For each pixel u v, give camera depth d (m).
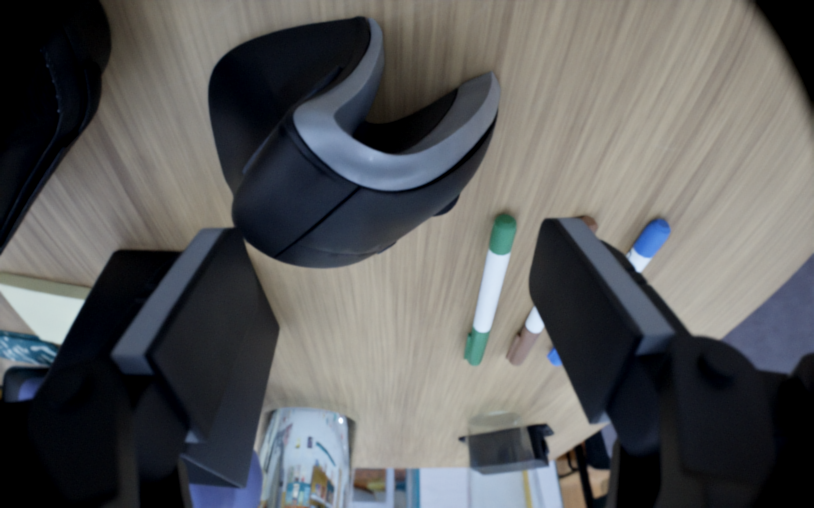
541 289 0.083
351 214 0.094
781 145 0.140
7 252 0.192
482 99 0.105
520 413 0.392
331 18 0.111
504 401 0.362
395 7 0.109
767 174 0.152
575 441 0.493
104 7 0.102
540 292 0.084
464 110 0.105
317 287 0.217
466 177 0.105
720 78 0.121
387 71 0.124
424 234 0.184
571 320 0.069
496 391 0.342
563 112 0.135
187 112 0.133
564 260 0.071
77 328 0.158
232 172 0.141
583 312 0.064
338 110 0.081
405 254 0.195
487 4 0.108
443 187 0.097
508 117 0.137
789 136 0.136
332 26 0.107
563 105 0.133
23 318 0.232
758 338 0.594
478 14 0.110
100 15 0.095
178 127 0.138
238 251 0.077
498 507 1.860
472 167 0.106
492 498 1.888
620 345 0.053
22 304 0.218
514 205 0.170
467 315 0.241
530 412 0.390
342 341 0.267
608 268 0.063
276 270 0.205
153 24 0.108
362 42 0.104
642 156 0.148
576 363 0.067
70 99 0.086
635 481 0.050
